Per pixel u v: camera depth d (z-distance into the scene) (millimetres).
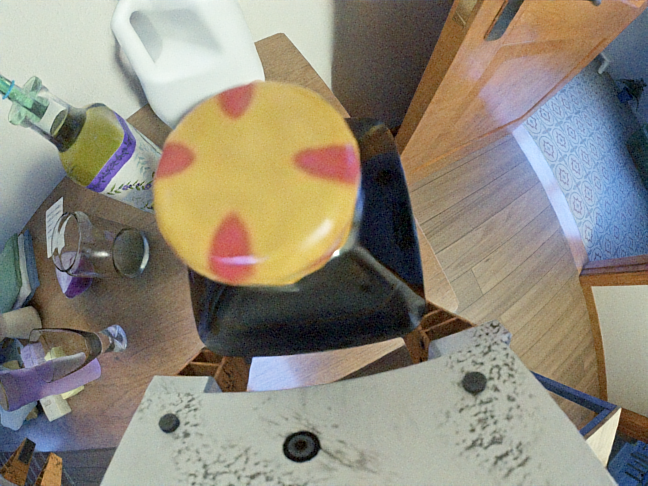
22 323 258
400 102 887
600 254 1043
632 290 646
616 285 744
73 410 284
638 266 608
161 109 247
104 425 282
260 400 57
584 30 256
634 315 637
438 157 894
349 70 595
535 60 367
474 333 76
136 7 135
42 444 261
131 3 126
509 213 1099
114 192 178
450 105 443
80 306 314
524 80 467
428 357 81
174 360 301
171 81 218
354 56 547
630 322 666
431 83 362
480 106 533
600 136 1161
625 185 1100
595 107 1201
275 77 356
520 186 1117
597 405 300
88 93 269
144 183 203
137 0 129
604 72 1271
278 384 295
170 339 306
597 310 925
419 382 54
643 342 565
